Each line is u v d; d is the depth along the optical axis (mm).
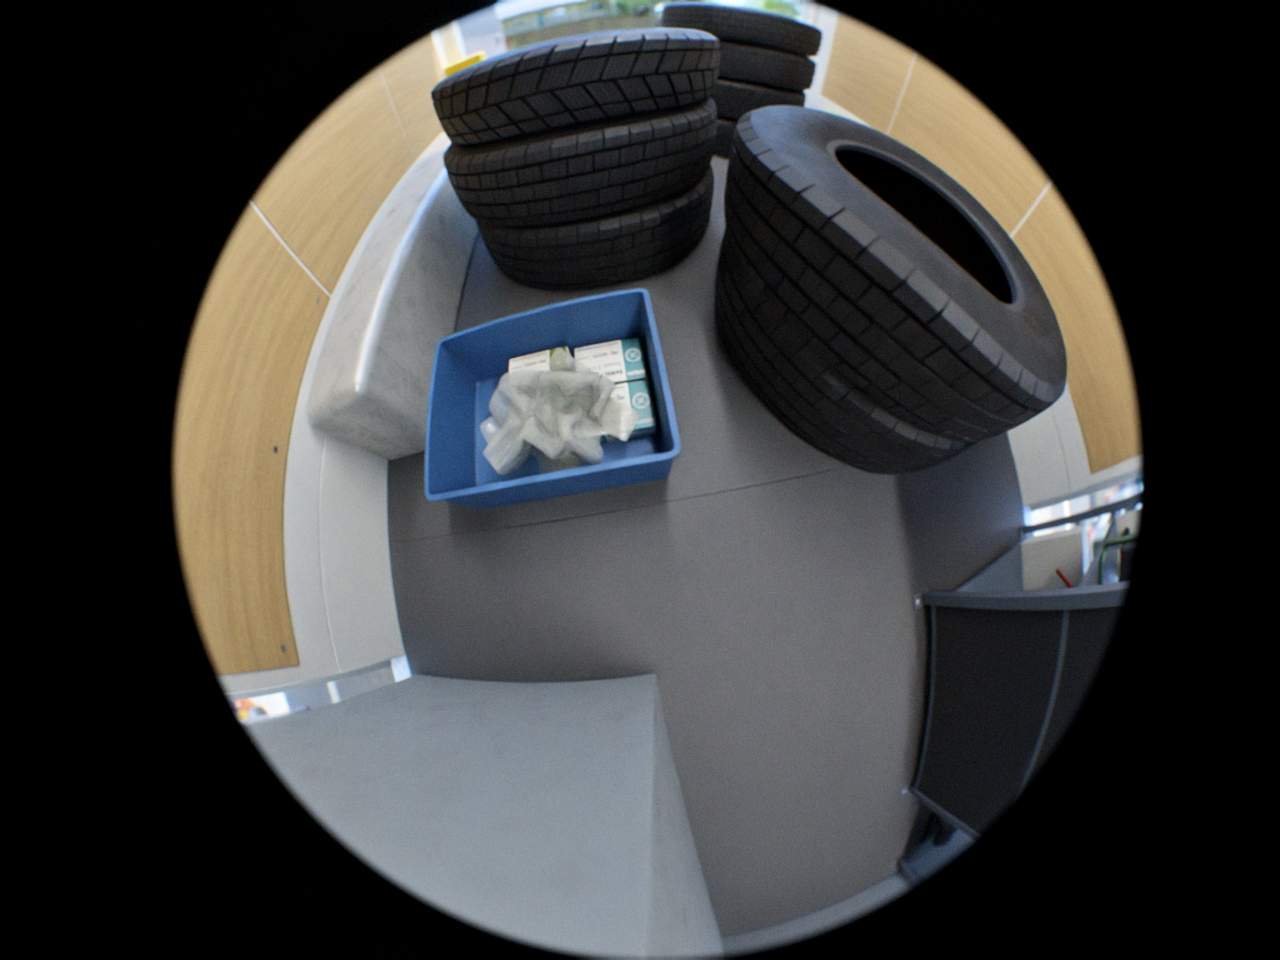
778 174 266
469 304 742
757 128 285
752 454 642
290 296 273
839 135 338
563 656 555
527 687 510
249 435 220
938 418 341
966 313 209
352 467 512
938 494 619
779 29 277
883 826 385
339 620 379
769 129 281
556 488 548
